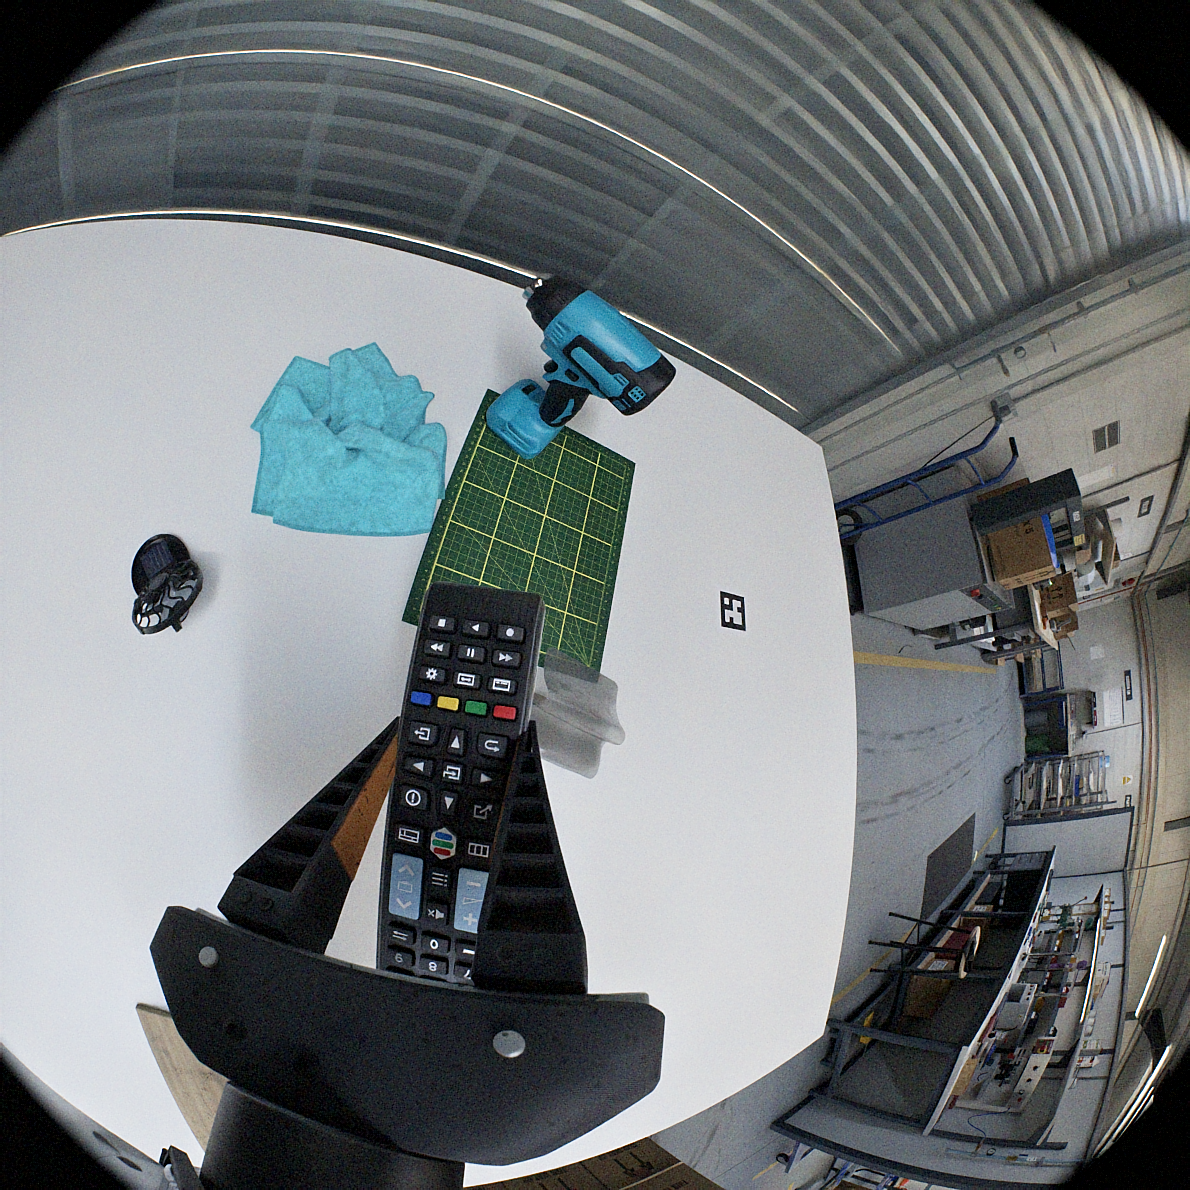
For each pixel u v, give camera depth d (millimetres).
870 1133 957
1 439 178
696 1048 472
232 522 358
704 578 656
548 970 78
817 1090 1474
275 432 378
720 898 553
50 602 228
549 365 452
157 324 314
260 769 331
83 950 150
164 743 283
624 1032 61
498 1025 61
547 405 488
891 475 2017
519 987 78
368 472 440
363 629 412
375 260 489
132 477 298
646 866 509
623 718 538
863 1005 1857
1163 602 3405
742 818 601
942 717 2885
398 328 491
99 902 189
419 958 135
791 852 642
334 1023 54
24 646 200
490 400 536
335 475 418
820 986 629
